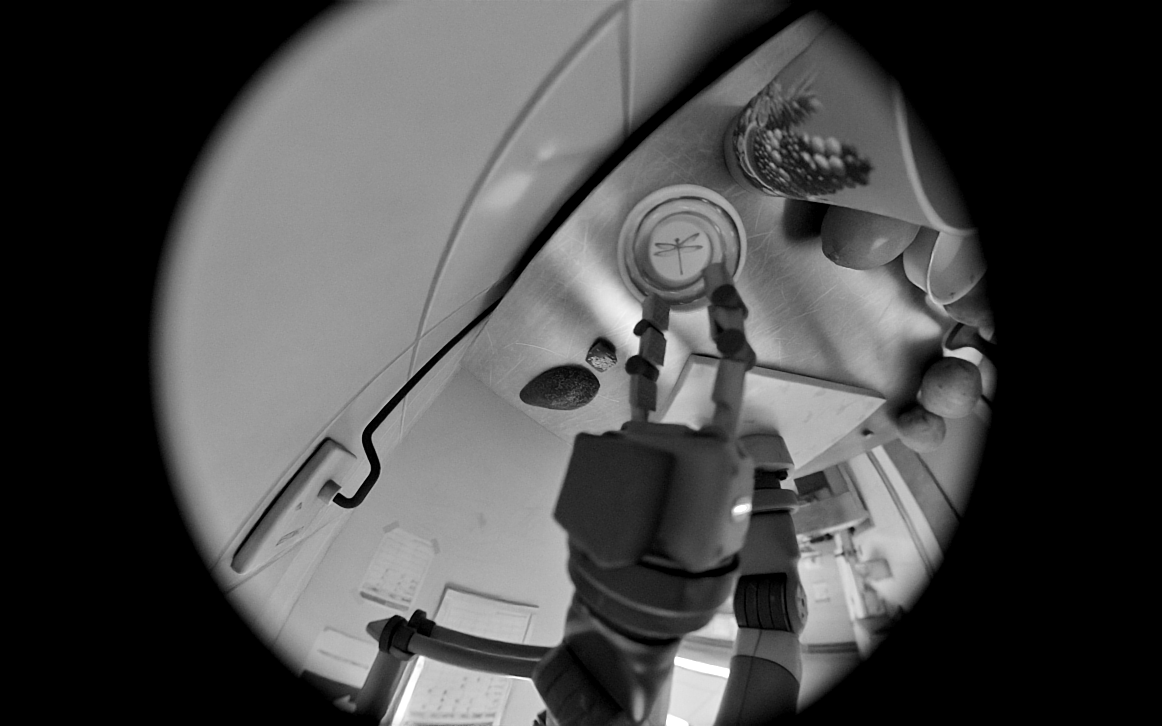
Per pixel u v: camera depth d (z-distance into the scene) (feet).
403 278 0.227
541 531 2.048
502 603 1.295
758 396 0.617
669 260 0.476
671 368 0.711
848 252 0.232
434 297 0.362
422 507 1.440
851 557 2.106
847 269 0.329
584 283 0.602
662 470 0.175
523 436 2.615
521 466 2.369
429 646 0.260
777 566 0.394
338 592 0.616
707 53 0.192
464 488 1.800
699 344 0.625
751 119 0.180
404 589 0.936
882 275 0.281
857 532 2.003
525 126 0.172
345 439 0.339
